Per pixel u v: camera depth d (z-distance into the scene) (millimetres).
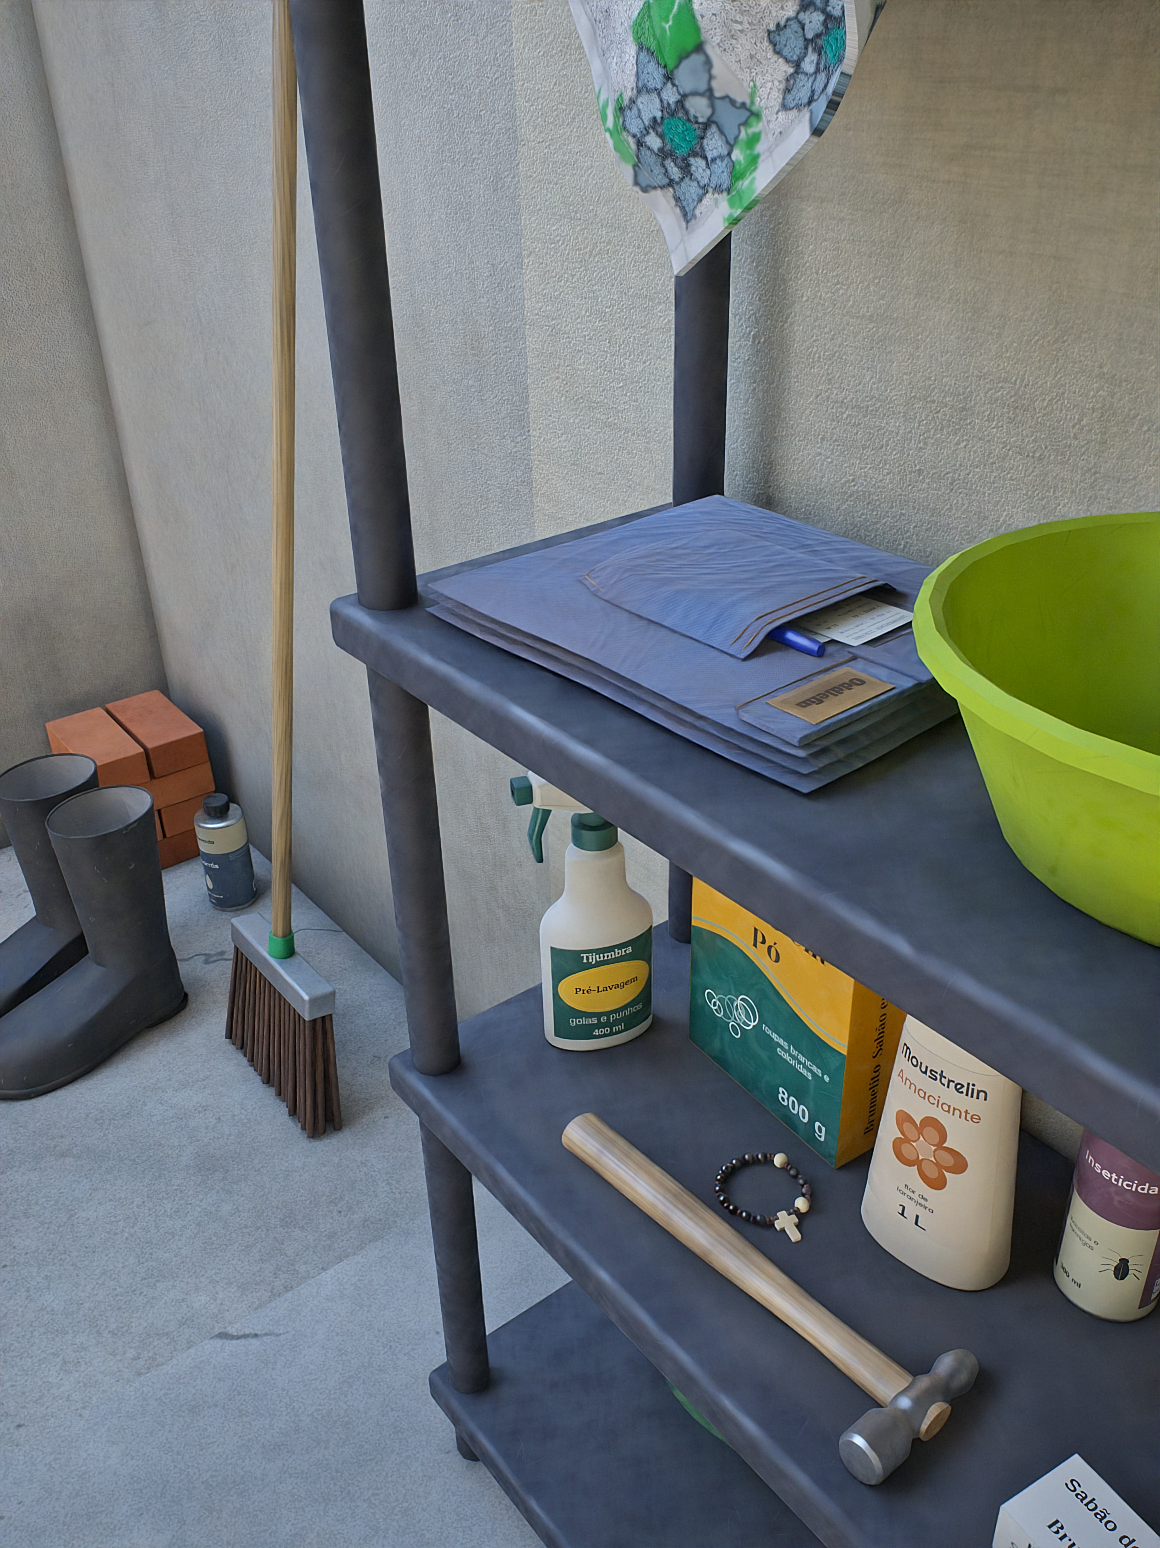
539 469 1200
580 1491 1131
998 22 721
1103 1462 740
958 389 818
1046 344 761
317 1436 1291
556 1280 1440
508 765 1425
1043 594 633
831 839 591
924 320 822
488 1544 1196
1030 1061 489
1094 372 744
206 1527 1217
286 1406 1320
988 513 831
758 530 860
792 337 911
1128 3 664
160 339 1806
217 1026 1816
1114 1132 468
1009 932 530
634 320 1033
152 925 1747
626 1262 866
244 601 1877
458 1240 1114
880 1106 927
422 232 1224
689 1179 925
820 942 564
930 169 784
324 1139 1629
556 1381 1222
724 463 955
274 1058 1682
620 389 1074
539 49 1018
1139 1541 666
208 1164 1599
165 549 2069
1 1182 1584
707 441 935
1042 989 499
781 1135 958
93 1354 1377
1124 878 497
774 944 907
